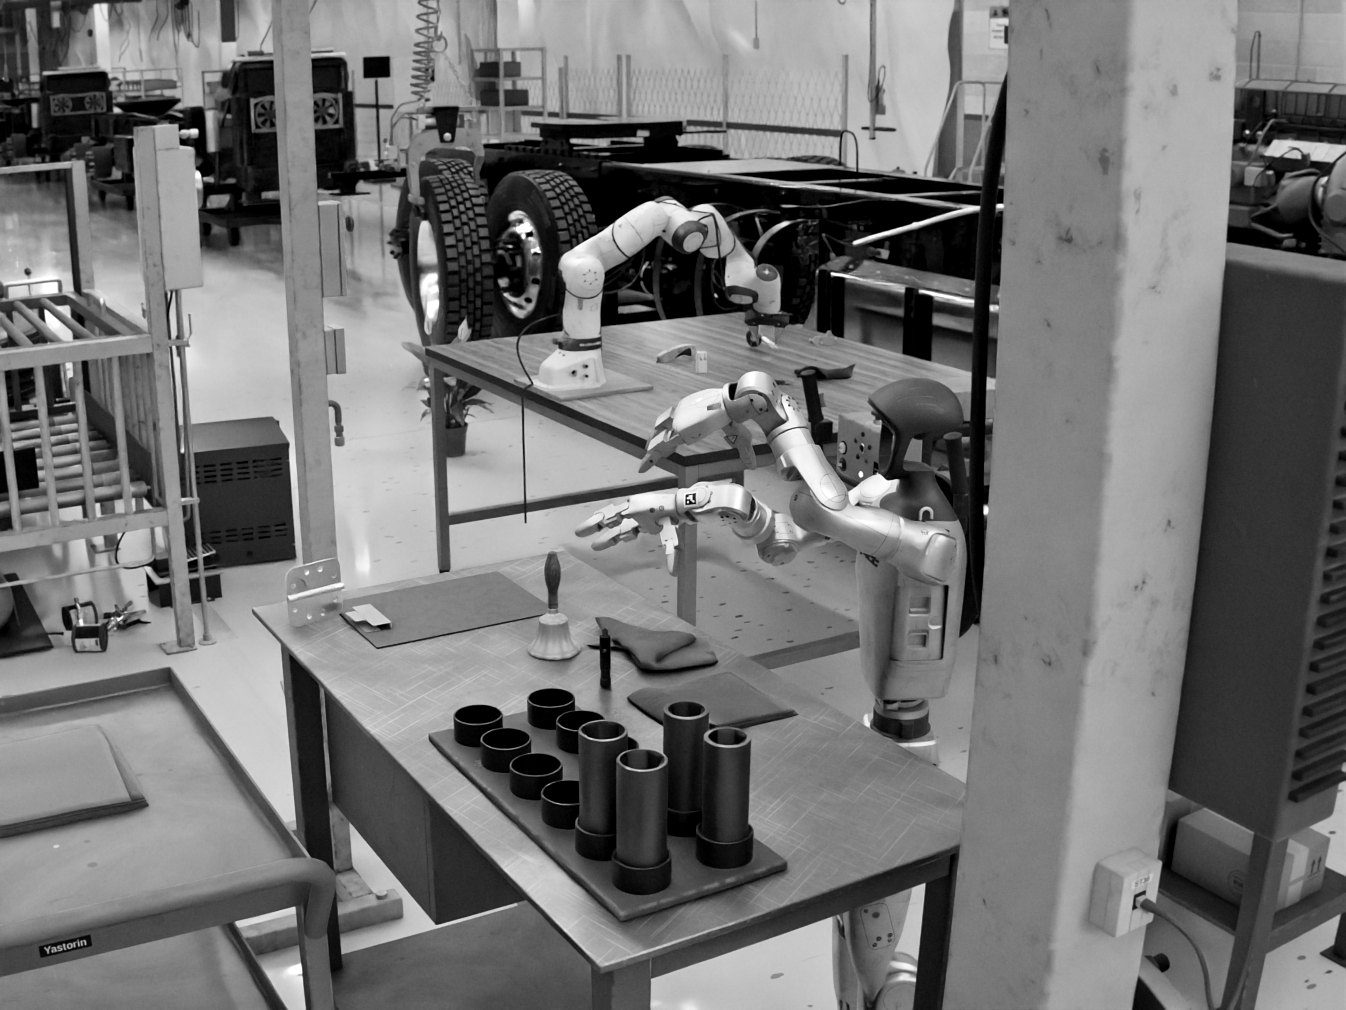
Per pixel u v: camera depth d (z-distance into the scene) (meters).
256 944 3.081
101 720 2.227
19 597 5.168
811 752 1.972
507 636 2.396
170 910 1.572
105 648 4.732
